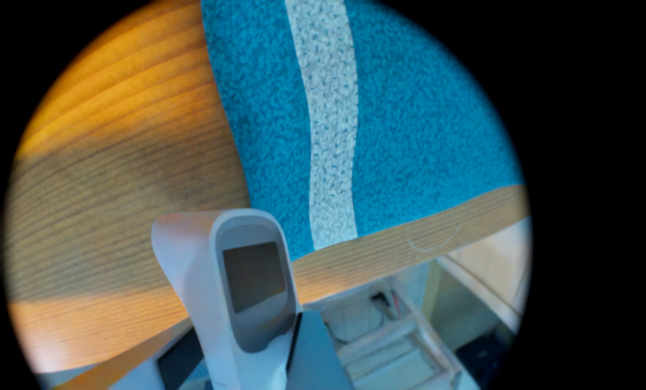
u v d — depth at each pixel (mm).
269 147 120
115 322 170
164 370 65
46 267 138
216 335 63
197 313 67
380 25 99
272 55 100
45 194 116
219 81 101
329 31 99
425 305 1742
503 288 965
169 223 79
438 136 134
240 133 113
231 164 128
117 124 108
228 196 137
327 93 114
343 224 150
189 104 110
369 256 179
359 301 1565
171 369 68
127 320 171
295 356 56
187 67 102
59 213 123
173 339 73
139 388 57
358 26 99
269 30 94
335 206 144
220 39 93
